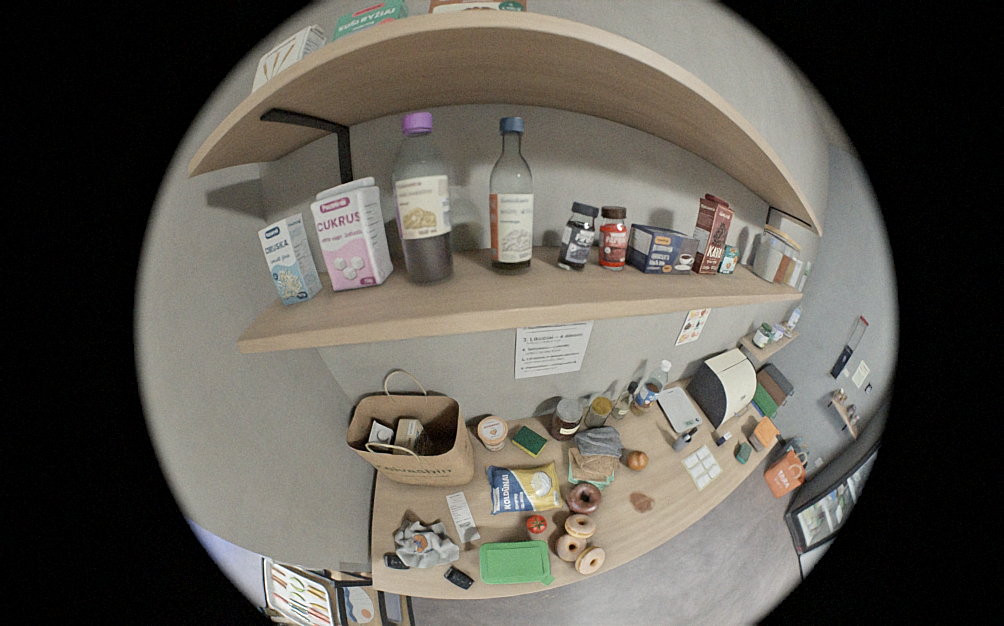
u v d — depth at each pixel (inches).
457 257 14.63
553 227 16.46
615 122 11.70
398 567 12.68
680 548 29.11
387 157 11.05
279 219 10.49
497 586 12.81
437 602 22.51
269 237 7.20
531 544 15.48
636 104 7.59
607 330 24.12
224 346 6.44
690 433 22.73
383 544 14.89
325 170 10.01
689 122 7.26
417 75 5.22
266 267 10.98
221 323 6.25
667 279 12.64
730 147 7.63
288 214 10.64
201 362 4.07
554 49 3.98
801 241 22.03
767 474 33.97
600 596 23.82
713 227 11.96
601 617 18.44
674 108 6.38
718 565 19.18
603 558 14.03
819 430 22.90
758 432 20.75
